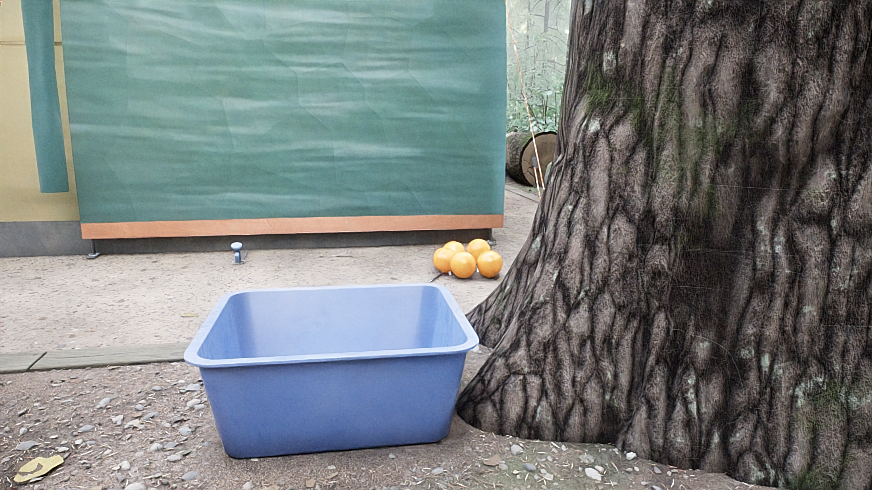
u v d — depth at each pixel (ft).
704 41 2.506
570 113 3.167
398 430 2.818
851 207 2.443
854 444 2.513
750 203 2.575
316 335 3.582
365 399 2.719
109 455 2.777
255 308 3.504
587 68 3.052
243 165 6.662
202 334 2.805
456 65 6.940
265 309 3.514
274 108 6.656
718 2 2.457
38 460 2.702
